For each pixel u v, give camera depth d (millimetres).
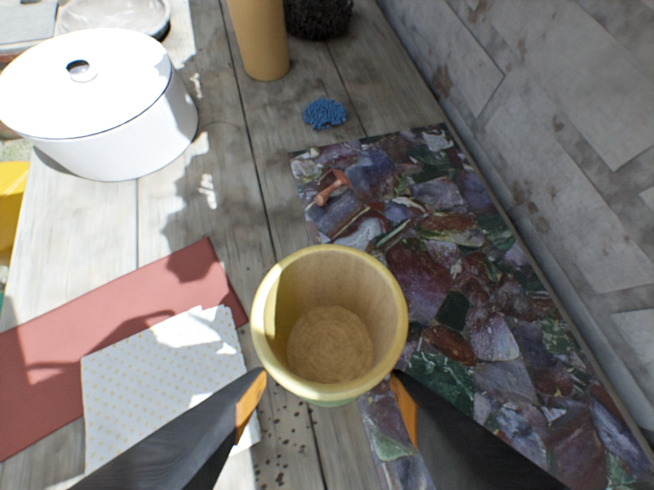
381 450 263
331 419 273
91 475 58
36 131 299
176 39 506
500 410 281
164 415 264
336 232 356
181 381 276
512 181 387
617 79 246
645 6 220
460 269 342
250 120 431
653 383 280
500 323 317
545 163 332
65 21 475
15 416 259
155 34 473
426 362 297
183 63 480
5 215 802
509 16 329
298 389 108
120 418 262
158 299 310
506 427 275
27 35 1345
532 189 357
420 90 478
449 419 86
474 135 435
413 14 509
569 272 339
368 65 499
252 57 433
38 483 243
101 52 356
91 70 328
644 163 245
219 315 303
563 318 325
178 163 392
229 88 459
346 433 268
